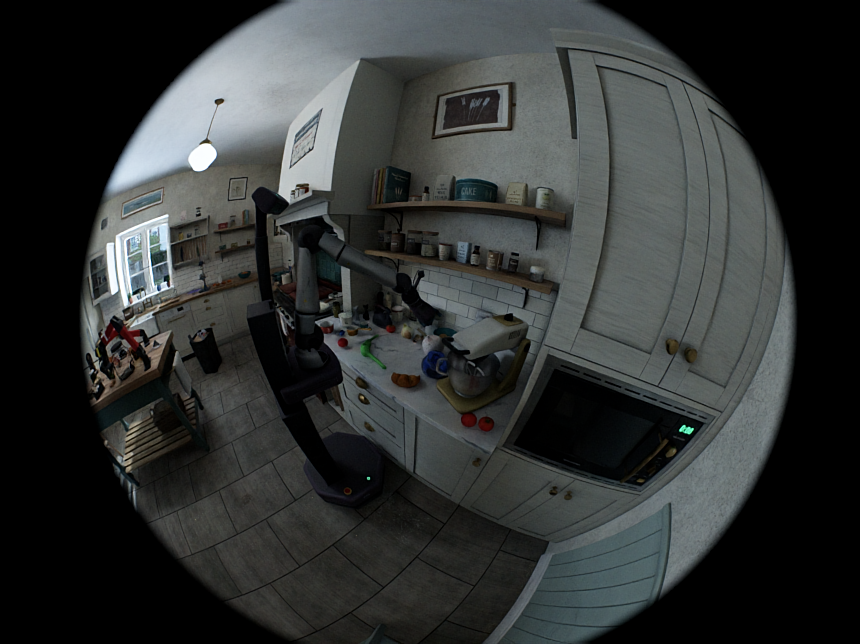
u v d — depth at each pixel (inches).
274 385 20.96
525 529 27.29
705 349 7.29
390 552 25.29
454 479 33.47
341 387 48.05
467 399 30.59
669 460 9.54
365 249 52.61
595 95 6.29
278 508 26.65
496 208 29.25
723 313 5.42
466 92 28.09
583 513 18.19
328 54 14.37
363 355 39.11
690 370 8.60
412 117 38.06
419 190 45.13
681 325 8.87
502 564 22.40
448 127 34.60
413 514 36.23
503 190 34.74
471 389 28.34
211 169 46.61
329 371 26.28
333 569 17.00
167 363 23.66
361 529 29.68
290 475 37.45
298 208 45.53
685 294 8.18
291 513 27.11
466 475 30.20
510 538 29.30
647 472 11.53
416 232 43.04
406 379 32.88
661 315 10.26
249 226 88.50
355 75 22.95
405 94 35.62
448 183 36.09
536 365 18.22
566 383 16.88
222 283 73.81
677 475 8.07
